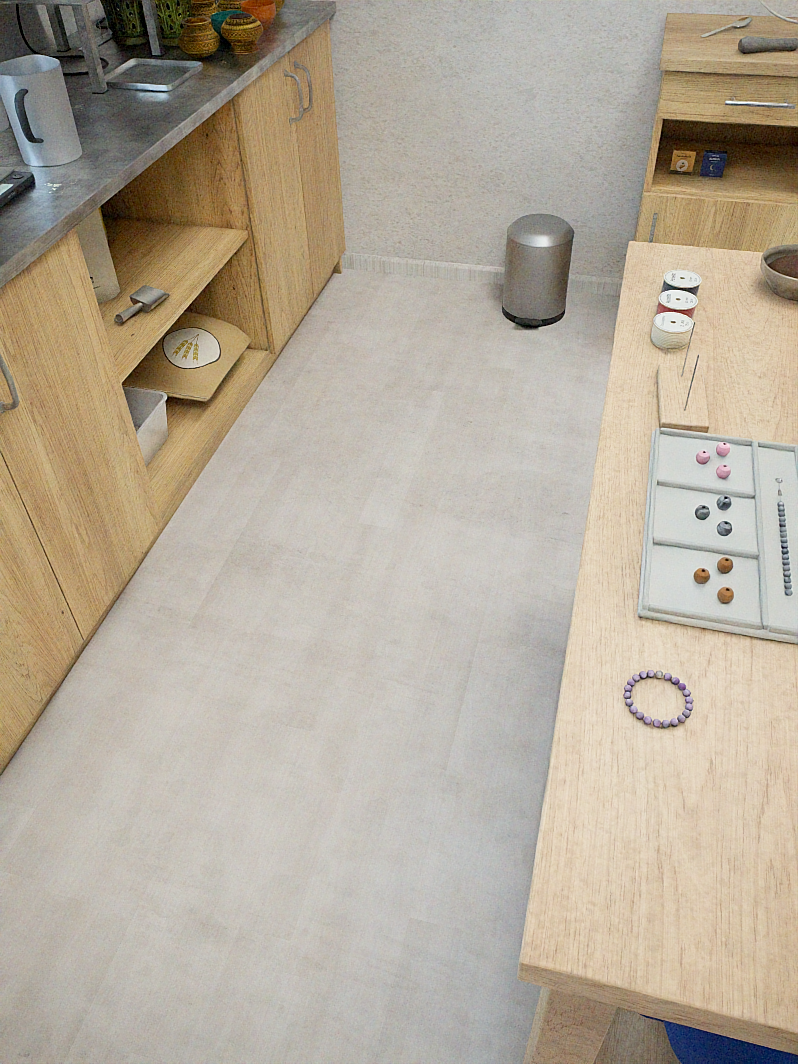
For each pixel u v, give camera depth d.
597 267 3.068
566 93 2.709
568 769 0.761
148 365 2.444
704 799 0.737
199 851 1.617
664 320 1.256
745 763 0.761
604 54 2.609
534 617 2.014
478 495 2.333
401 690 1.873
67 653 1.820
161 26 2.305
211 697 1.872
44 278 1.554
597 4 2.526
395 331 2.965
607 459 1.074
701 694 0.815
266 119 2.365
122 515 1.951
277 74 2.389
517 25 2.615
